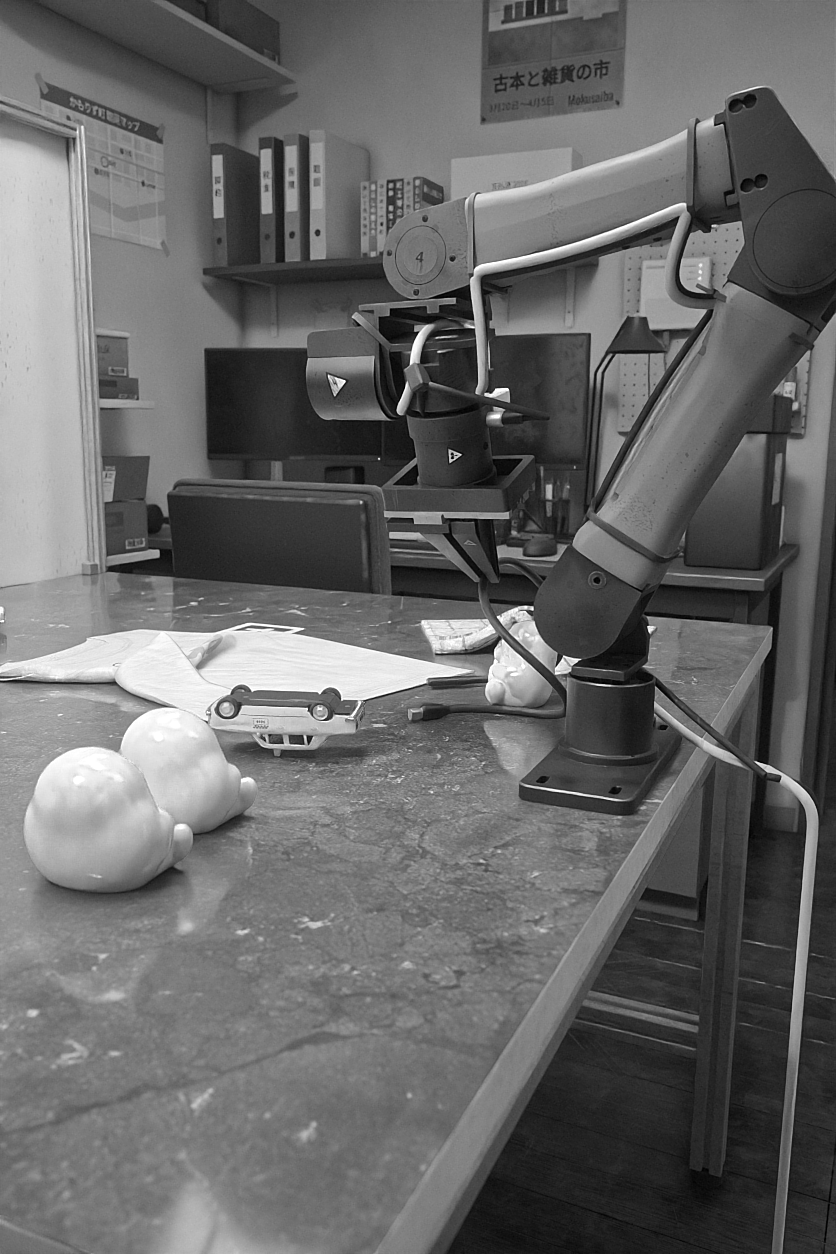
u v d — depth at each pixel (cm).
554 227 67.1
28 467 155.1
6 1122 35.9
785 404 207.6
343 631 122.0
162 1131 35.5
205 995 44.0
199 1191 32.7
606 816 64.6
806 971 70.7
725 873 130.6
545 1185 138.0
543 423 249.6
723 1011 132.8
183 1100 37.1
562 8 250.9
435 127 269.5
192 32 241.4
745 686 105.3
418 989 44.6
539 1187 137.6
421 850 59.2
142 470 235.7
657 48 243.5
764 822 262.1
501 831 62.1
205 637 116.7
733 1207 134.3
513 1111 45.6
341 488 165.3
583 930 50.4
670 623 128.6
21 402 152.9
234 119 292.1
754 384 63.5
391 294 282.4
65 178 157.2
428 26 265.9
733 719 106.8
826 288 59.8
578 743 72.2
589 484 267.6
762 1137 147.7
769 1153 144.4
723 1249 127.5
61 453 160.9
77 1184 33.0
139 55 255.7
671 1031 136.2
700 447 65.4
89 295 160.6
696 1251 127.1
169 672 94.8
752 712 125.0
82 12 230.2
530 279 265.4
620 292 256.3
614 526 68.4
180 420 282.2
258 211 285.4
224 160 270.0
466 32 262.0
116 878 52.8
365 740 79.8
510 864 57.4
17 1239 31.4
